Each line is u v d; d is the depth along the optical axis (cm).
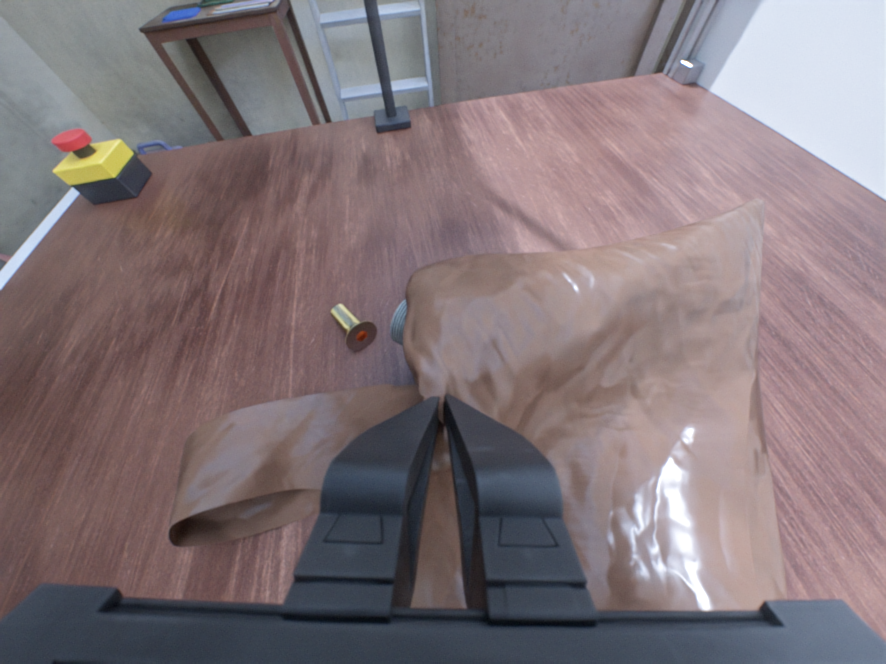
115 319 30.2
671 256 15.8
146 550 19.2
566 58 128.4
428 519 15.4
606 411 17.6
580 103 48.7
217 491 16.6
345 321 25.8
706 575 13.0
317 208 37.9
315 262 32.7
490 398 13.8
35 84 116.6
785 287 26.9
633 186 36.1
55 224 40.3
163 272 33.5
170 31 100.4
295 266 32.5
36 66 117.7
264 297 30.4
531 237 32.5
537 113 47.7
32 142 112.9
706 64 48.0
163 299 31.2
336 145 46.4
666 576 13.5
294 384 25.0
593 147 41.3
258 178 42.8
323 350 26.6
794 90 37.9
